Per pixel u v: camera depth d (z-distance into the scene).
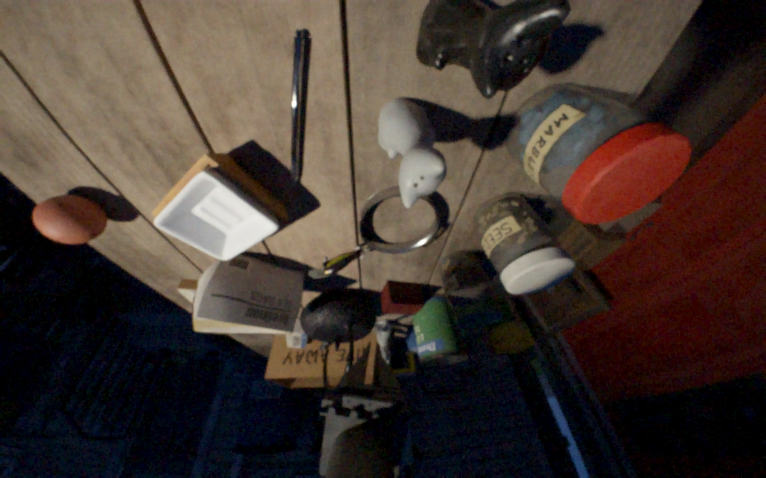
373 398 0.178
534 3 0.067
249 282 0.299
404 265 0.379
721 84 0.776
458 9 0.106
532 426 2.108
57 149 0.178
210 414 2.080
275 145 0.201
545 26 0.068
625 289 1.560
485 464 1.919
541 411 2.117
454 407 2.247
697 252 1.129
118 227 0.265
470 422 2.151
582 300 1.635
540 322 2.086
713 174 1.028
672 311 1.256
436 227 0.282
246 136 0.192
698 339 1.110
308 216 0.275
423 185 0.127
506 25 0.074
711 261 1.056
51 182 0.203
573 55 0.155
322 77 0.162
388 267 0.381
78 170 0.198
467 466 1.910
